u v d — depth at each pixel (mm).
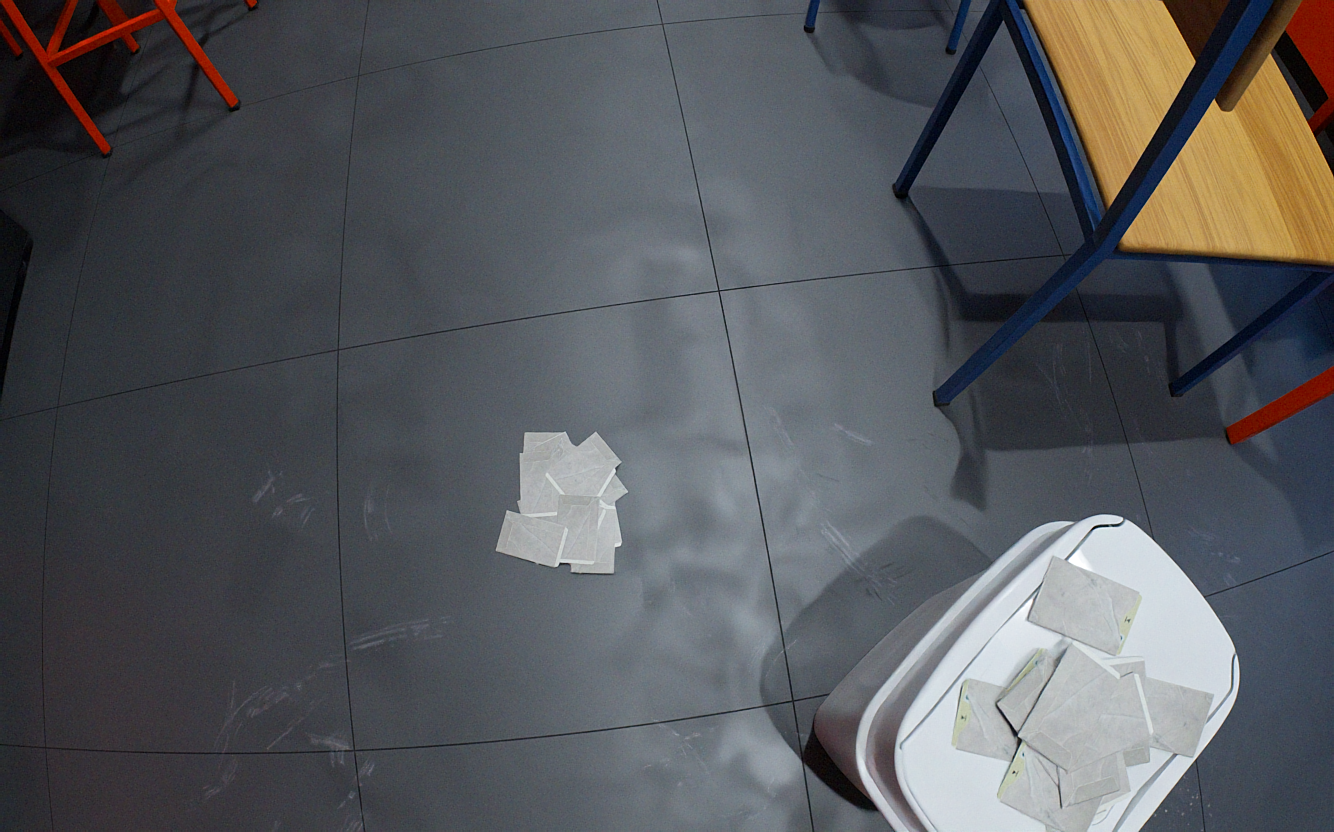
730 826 899
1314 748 878
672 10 1347
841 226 1178
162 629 983
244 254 1189
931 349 1107
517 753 933
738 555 1014
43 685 947
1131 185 571
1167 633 542
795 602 992
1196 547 996
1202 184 667
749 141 1235
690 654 973
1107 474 1038
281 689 958
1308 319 1123
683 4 1352
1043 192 1202
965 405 1077
